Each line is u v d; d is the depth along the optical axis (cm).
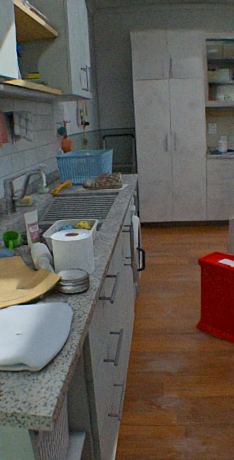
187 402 174.0
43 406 53.0
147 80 419.1
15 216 171.6
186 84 415.3
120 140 497.2
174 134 432.8
